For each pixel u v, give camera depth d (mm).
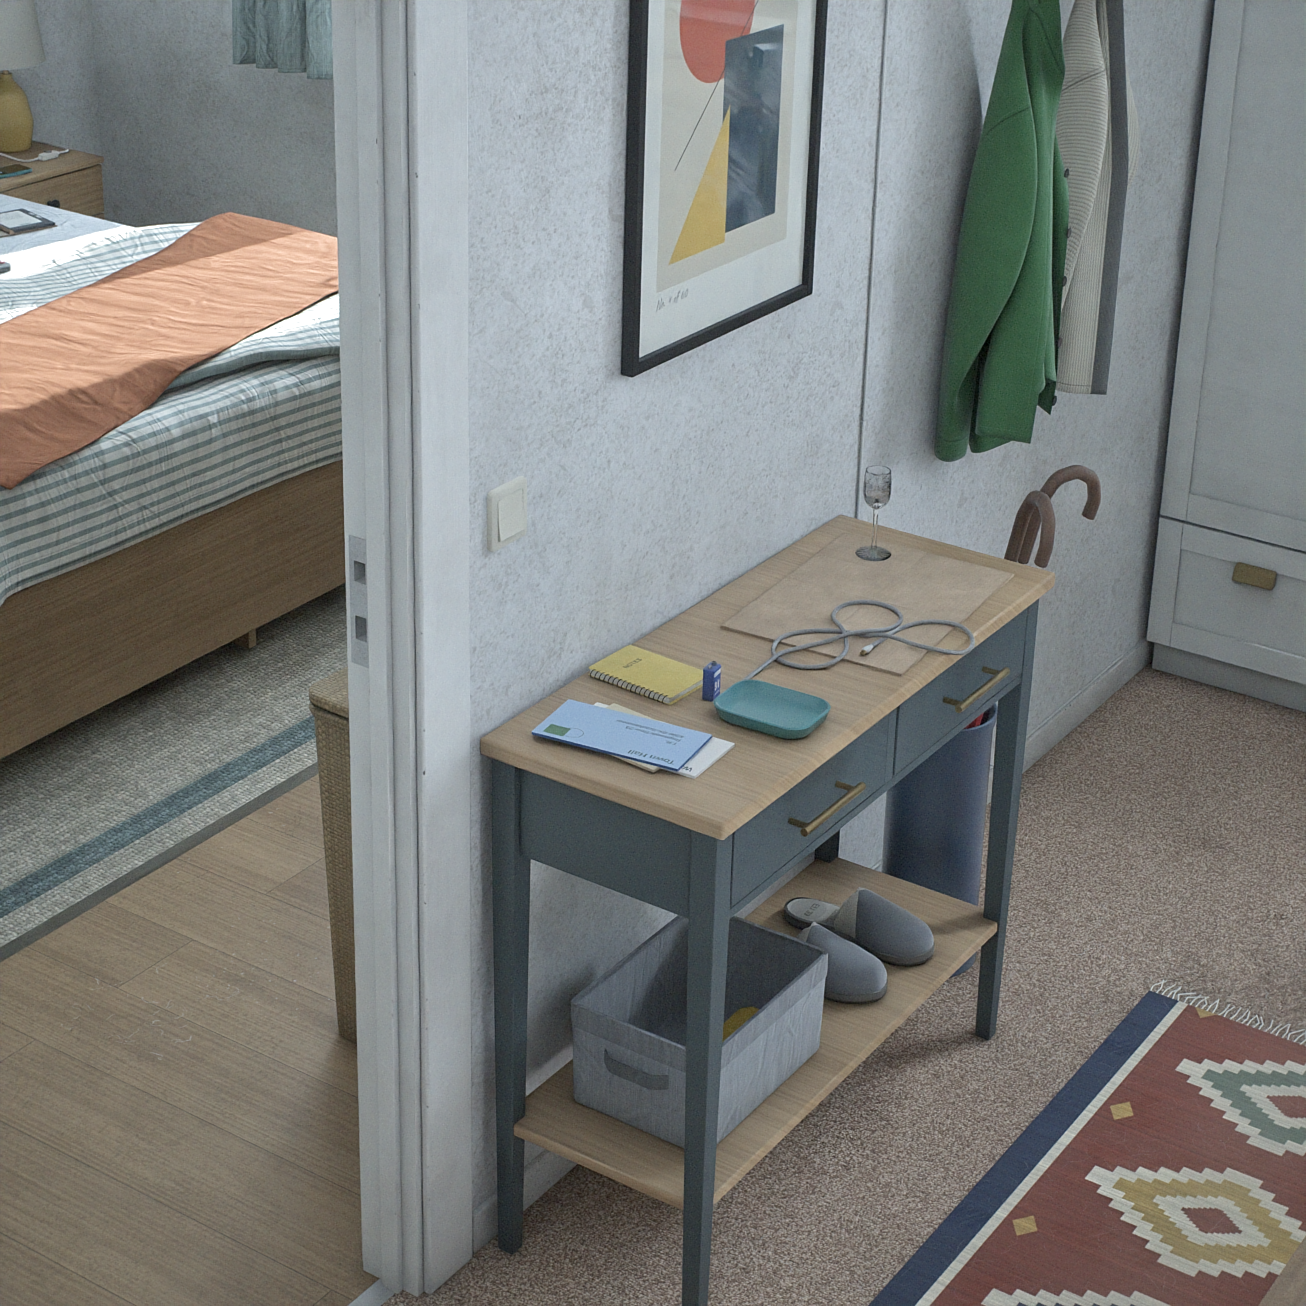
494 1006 3614
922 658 3704
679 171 3543
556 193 3324
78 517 4947
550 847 3467
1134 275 5077
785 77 3726
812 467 4107
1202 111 5180
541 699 3581
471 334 3238
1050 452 4926
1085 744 5291
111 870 4722
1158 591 5509
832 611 3821
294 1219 3826
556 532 3513
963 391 4374
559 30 3245
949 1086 4178
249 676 5467
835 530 4130
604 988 3732
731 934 3895
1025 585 3950
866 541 4081
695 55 3508
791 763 3400
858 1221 3856
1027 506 4101
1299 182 5057
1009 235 4219
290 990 4385
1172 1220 3869
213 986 4390
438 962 3488
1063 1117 4100
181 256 5964
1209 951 4574
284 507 5495
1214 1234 3841
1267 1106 4141
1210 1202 3911
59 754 5126
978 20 4235
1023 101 4165
